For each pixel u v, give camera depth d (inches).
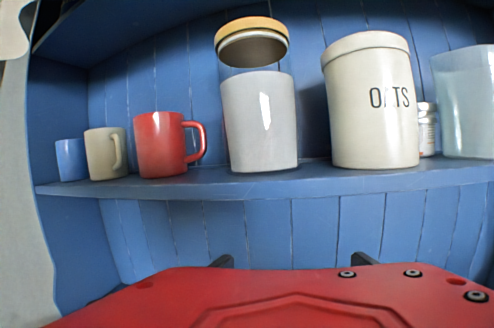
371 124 6.24
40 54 11.50
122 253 19.37
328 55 7.16
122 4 9.87
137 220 17.80
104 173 11.46
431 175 5.08
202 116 14.54
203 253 16.16
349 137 7.04
